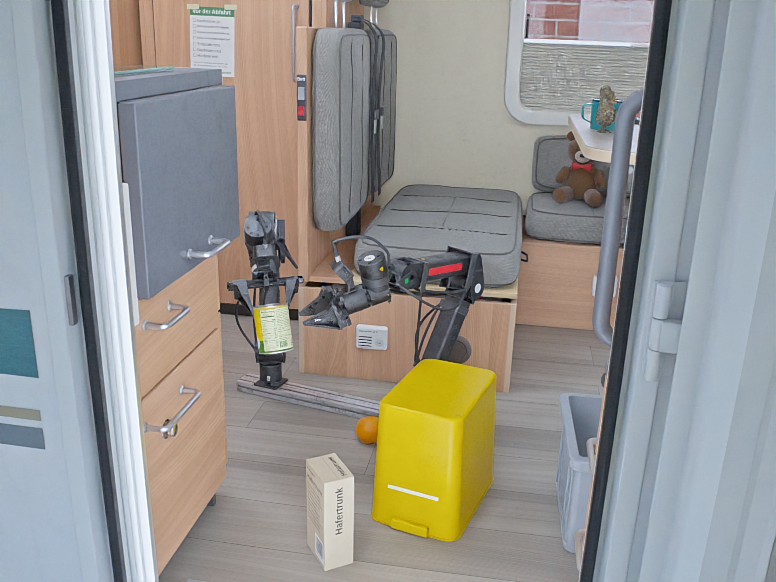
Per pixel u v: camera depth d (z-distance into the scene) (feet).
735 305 2.149
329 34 6.571
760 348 2.162
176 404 4.374
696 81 2.249
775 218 2.045
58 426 3.062
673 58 2.303
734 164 2.143
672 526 2.527
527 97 9.486
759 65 1.964
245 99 8.067
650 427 2.623
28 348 2.963
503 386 7.205
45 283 2.845
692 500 2.367
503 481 5.786
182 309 4.159
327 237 7.816
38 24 2.560
